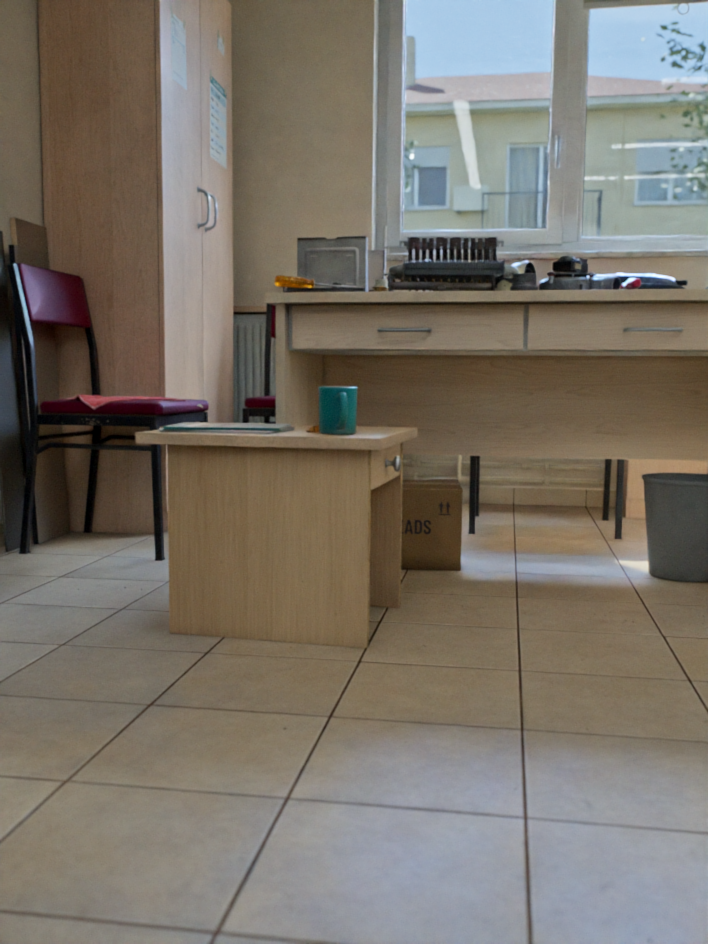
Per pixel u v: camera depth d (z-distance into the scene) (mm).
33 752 1363
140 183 3122
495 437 2894
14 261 2935
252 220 4128
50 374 3133
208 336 3619
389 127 4088
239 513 1931
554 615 2174
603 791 1251
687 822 1167
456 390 2901
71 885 1011
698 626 2091
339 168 4046
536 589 2441
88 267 3179
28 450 2819
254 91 4070
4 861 1060
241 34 4055
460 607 2241
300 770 1310
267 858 1069
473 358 2882
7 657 1818
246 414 3492
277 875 1033
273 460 1903
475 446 2908
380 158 4127
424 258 2798
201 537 1955
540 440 2870
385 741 1414
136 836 1118
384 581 2228
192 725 1473
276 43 4035
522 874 1041
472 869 1050
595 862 1068
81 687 1647
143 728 1459
